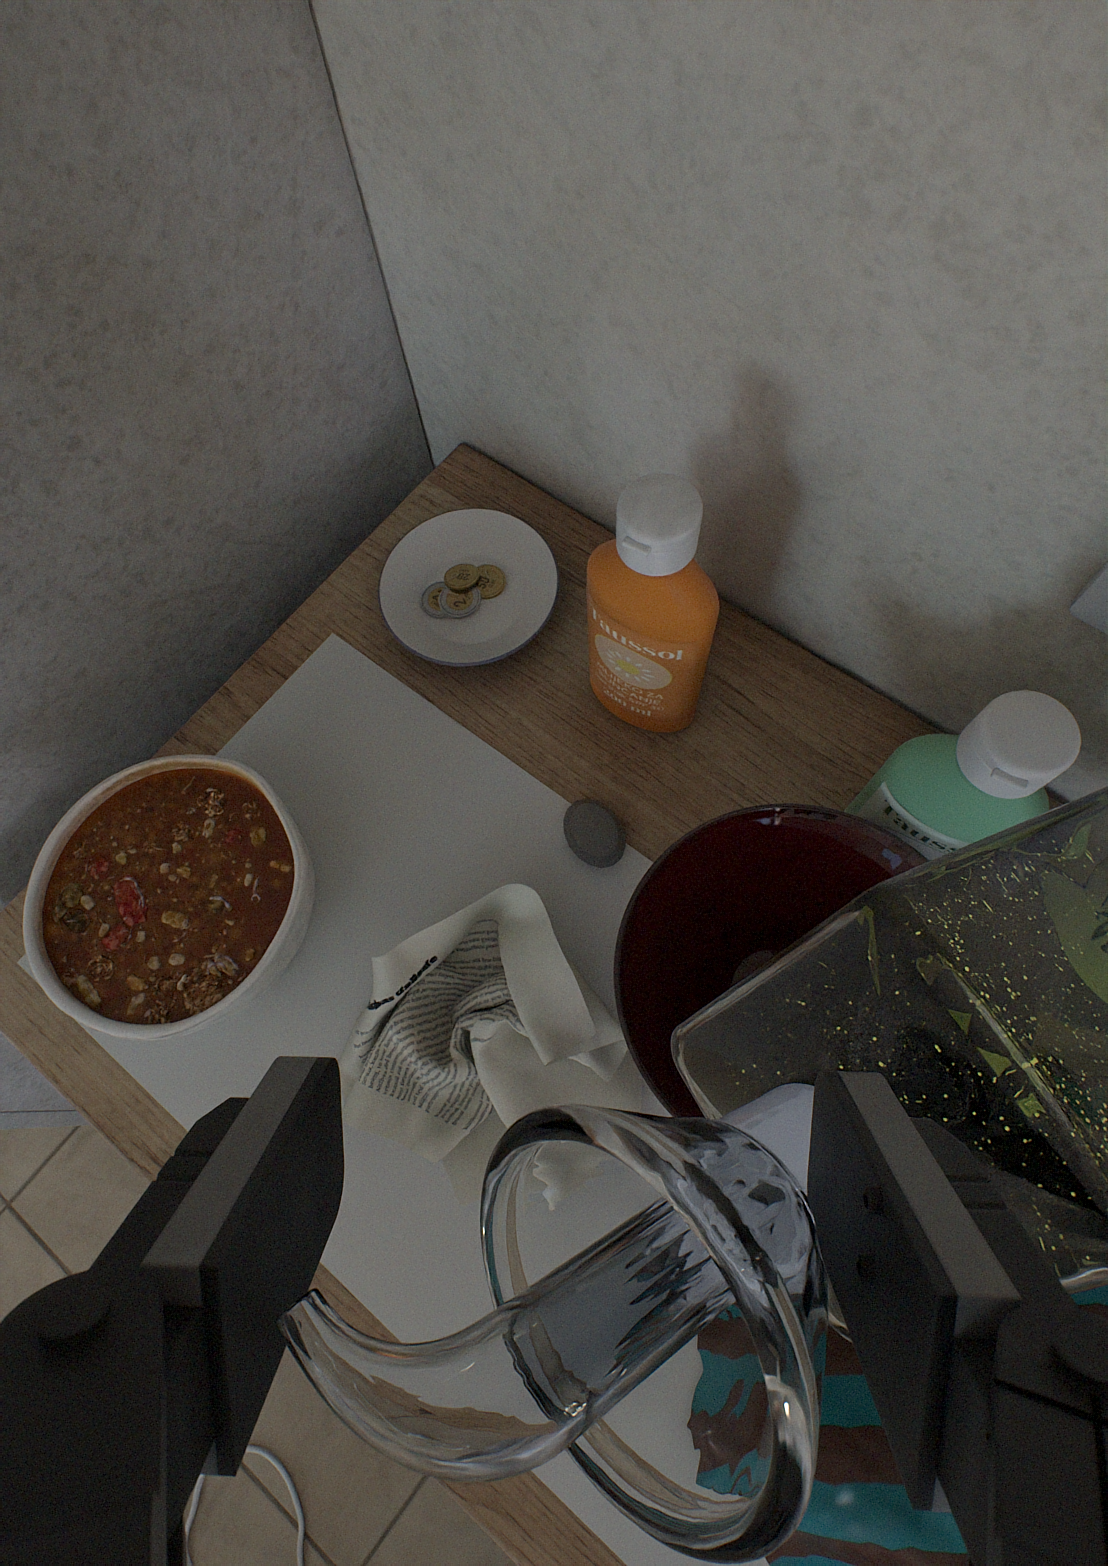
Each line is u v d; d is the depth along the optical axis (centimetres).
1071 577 35.6
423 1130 42.8
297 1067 10.4
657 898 37.4
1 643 43.7
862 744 49.0
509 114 35.5
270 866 43.2
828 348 34.4
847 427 36.9
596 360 43.9
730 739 49.6
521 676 51.9
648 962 37.2
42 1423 5.9
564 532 55.3
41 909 43.1
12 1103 69.4
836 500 40.8
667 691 44.7
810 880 39.6
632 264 37.5
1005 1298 7.1
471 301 46.7
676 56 29.2
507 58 33.5
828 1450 35.1
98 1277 7.1
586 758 49.8
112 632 49.1
